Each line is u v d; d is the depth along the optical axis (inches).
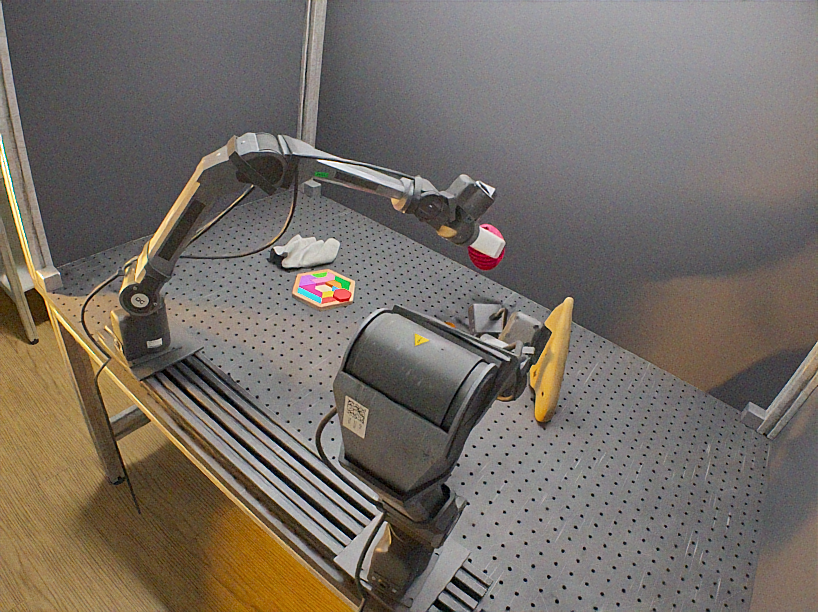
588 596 25.04
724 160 33.37
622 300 42.56
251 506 26.66
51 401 62.06
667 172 36.19
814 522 23.61
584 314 45.34
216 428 28.75
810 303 33.19
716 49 30.71
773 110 30.08
